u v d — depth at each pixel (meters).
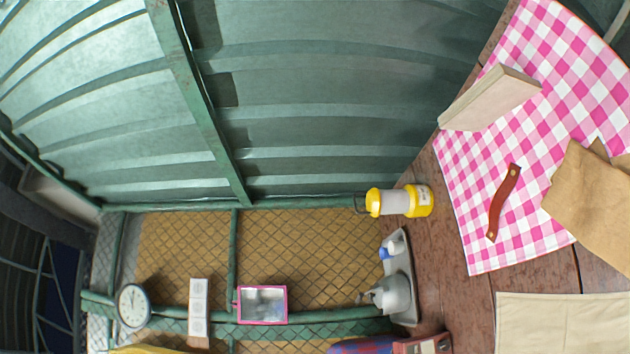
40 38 0.200
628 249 0.083
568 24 0.122
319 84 0.552
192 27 0.363
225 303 0.926
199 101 0.488
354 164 0.916
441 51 0.445
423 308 0.609
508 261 0.309
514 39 0.235
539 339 0.205
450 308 0.475
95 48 0.317
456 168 0.471
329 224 1.065
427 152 0.599
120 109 0.514
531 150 0.257
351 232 1.105
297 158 0.805
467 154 0.427
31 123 0.379
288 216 1.125
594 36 0.090
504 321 0.294
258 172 0.928
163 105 0.545
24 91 0.287
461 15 0.346
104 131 0.564
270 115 0.609
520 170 0.282
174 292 0.876
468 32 0.382
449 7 0.322
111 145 0.646
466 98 0.288
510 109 0.282
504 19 0.239
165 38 0.322
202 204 1.070
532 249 0.257
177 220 1.079
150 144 0.686
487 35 0.376
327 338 0.846
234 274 0.945
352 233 1.103
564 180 0.189
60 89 0.363
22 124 0.361
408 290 0.688
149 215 1.078
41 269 1.599
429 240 0.602
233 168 0.774
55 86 0.345
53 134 0.498
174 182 0.929
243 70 0.491
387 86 0.560
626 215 0.087
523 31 0.210
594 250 0.133
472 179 0.417
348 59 0.455
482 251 0.383
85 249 1.561
